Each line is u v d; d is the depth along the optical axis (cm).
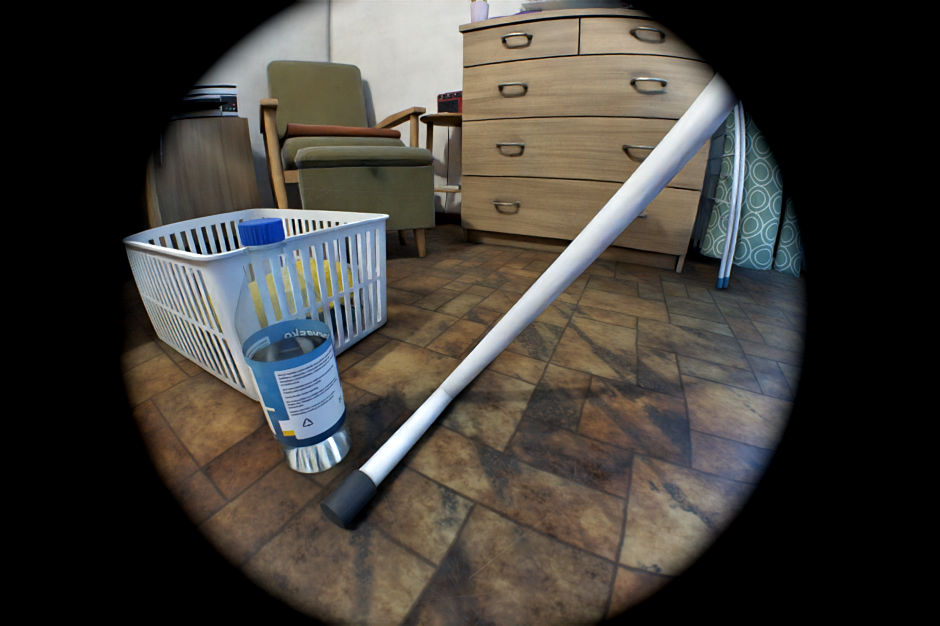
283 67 143.0
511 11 127.6
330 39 179.0
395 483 30.4
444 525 26.5
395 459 30.9
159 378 43.3
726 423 36.8
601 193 102.3
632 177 21.8
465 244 132.6
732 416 37.9
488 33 98.9
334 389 29.7
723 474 29.6
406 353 53.0
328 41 179.1
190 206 105.4
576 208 108.2
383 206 95.2
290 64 144.9
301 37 162.0
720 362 50.2
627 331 61.1
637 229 100.8
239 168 118.8
